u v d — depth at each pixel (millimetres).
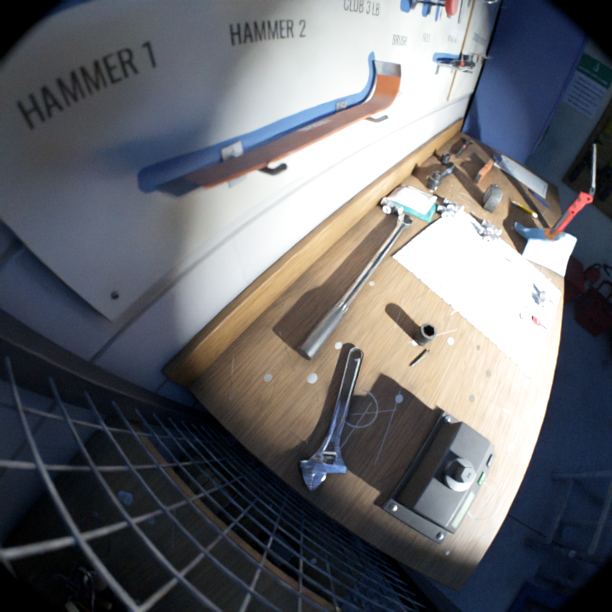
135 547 212
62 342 196
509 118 872
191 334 384
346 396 414
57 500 79
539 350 448
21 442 177
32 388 147
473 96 990
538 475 991
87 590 143
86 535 78
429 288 534
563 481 937
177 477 278
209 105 174
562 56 465
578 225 1318
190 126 175
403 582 333
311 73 226
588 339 1417
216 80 161
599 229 1186
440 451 321
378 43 257
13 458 169
